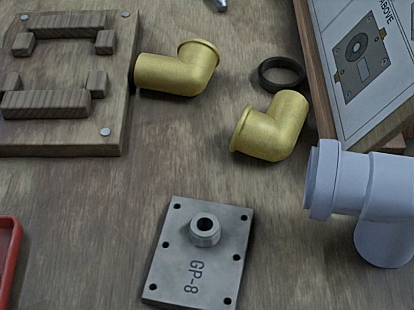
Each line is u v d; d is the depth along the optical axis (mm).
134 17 577
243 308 382
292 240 419
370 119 439
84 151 466
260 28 594
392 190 347
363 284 394
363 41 484
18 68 523
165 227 415
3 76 497
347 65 494
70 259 406
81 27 543
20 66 525
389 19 461
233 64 554
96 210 436
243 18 606
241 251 401
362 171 354
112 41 531
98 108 486
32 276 396
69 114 473
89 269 401
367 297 387
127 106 509
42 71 519
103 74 498
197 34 586
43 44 547
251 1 629
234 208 427
